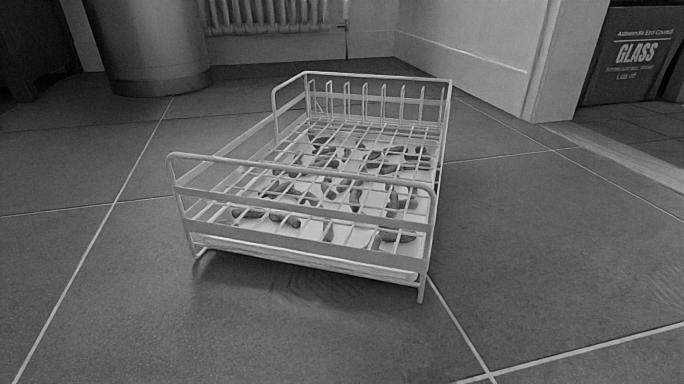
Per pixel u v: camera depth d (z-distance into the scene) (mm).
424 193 617
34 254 518
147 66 1153
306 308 431
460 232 560
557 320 415
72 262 503
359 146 765
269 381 353
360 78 1429
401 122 772
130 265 497
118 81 1186
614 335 397
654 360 371
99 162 778
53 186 688
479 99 1176
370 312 425
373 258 410
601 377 355
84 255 518
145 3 1076
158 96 1204
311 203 559
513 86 1019
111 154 814
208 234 463
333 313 424
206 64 1305
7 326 410
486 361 371
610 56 1021
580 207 620
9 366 368
